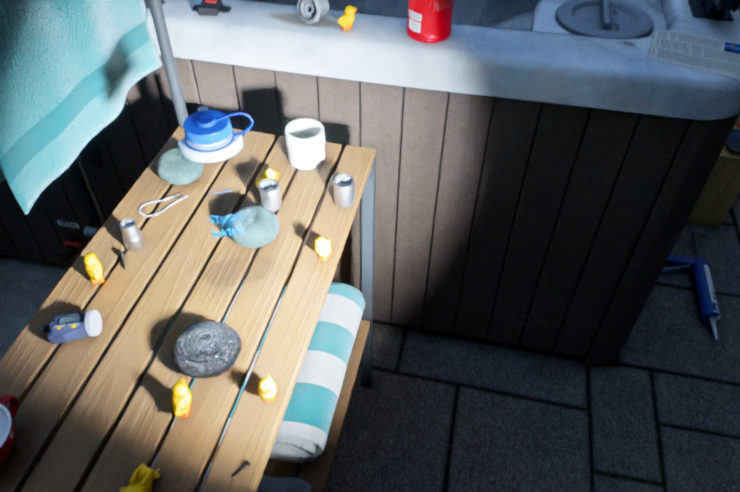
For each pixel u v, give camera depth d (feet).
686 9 4.432
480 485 5.079
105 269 3.147
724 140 4.148
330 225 3.397
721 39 4.118
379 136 4.567
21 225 6.256
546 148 4.344
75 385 2.670
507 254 5.120
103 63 2.965
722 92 3.780
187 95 4.688
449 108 4.283
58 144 2.745
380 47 4.046
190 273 3.134
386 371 5.843
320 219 3.431
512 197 4.699
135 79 3.375
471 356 5.966
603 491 5.060
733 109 3.905
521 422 5.482
